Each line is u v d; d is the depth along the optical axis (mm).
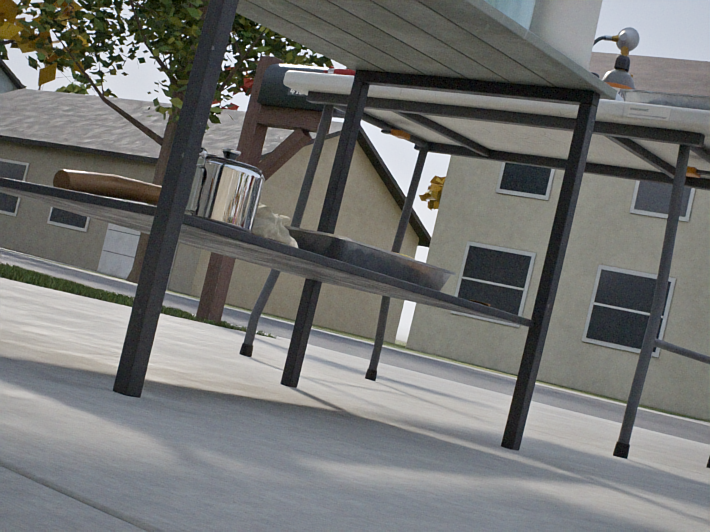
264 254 1767
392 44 2150
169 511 759
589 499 1501
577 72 2039
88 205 1575
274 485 990
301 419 1697
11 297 3281
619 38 3333
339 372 3745
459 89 2285
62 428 1008
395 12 1930
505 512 1173
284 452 1244
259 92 6139
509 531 1042
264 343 4871
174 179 1431
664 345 2745
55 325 2488
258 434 1358
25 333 2027
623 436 2642
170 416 1317
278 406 1830
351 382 3250
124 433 1079
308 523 843
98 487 778
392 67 2336
